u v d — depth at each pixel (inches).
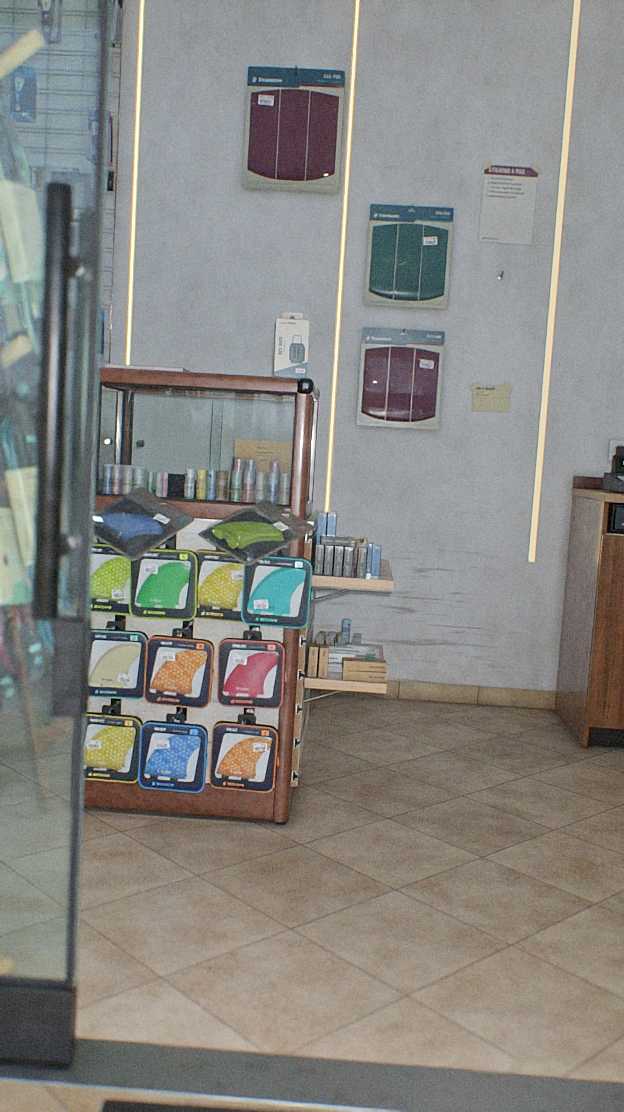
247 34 158.09
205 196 160.84
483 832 109.67
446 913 89.69
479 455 162.97
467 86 157.39
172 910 87.15
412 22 156.81
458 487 163.63
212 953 80.22
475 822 112.54
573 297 159.84
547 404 161.65
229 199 160.72
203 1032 69.41
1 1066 64.26
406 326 161.46
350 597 166.22
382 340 160.73
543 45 156.28
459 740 144.79
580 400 161.39
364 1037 69.95
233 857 99.09
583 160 157.71
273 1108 61.88
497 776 129.36
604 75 156.31
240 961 79.23
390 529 164.81
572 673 153.93
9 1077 63.21
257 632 104.50
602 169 157.71
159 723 103.49
